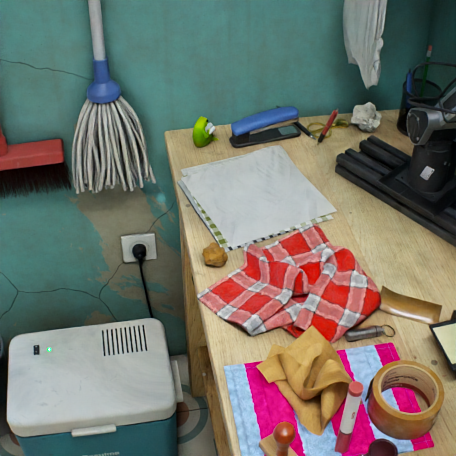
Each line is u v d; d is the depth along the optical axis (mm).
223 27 1394
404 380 934
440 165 1162
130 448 1593
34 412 1485
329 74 1511
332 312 1011
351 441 883
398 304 1070
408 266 1134
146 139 1537
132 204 1647
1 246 1655
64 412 1487
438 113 1084
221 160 1353
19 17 1296
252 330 1007
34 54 1354
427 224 1195
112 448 1580
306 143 1400
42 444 1522
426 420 856
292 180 1300
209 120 1535
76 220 1647
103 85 1363
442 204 1182
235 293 1082
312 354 926
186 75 1451
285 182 1296
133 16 1343
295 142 1403
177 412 1885
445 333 957
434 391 892
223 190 1272
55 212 1620
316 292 1019
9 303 1782
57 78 1399
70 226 1655
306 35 1439
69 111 1454
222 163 1346
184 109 1505
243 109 1532
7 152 1439
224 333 1030
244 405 929
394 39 1480
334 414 904
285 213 1229
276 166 1330
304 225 1208
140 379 1558
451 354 928
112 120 1404
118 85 1389
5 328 1840
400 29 1466
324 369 889
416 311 1058
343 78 1524
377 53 1166
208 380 1697
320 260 1052
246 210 1235
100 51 1322
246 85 1493
